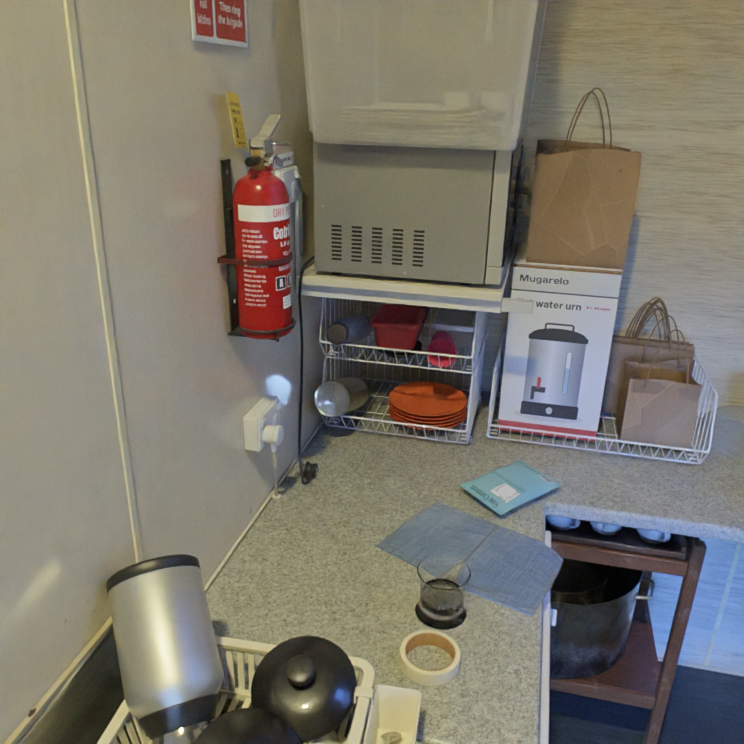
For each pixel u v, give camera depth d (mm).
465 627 1152
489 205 1349
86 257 808
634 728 2012
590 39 1671
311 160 1546
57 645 832
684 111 1677
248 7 1151
